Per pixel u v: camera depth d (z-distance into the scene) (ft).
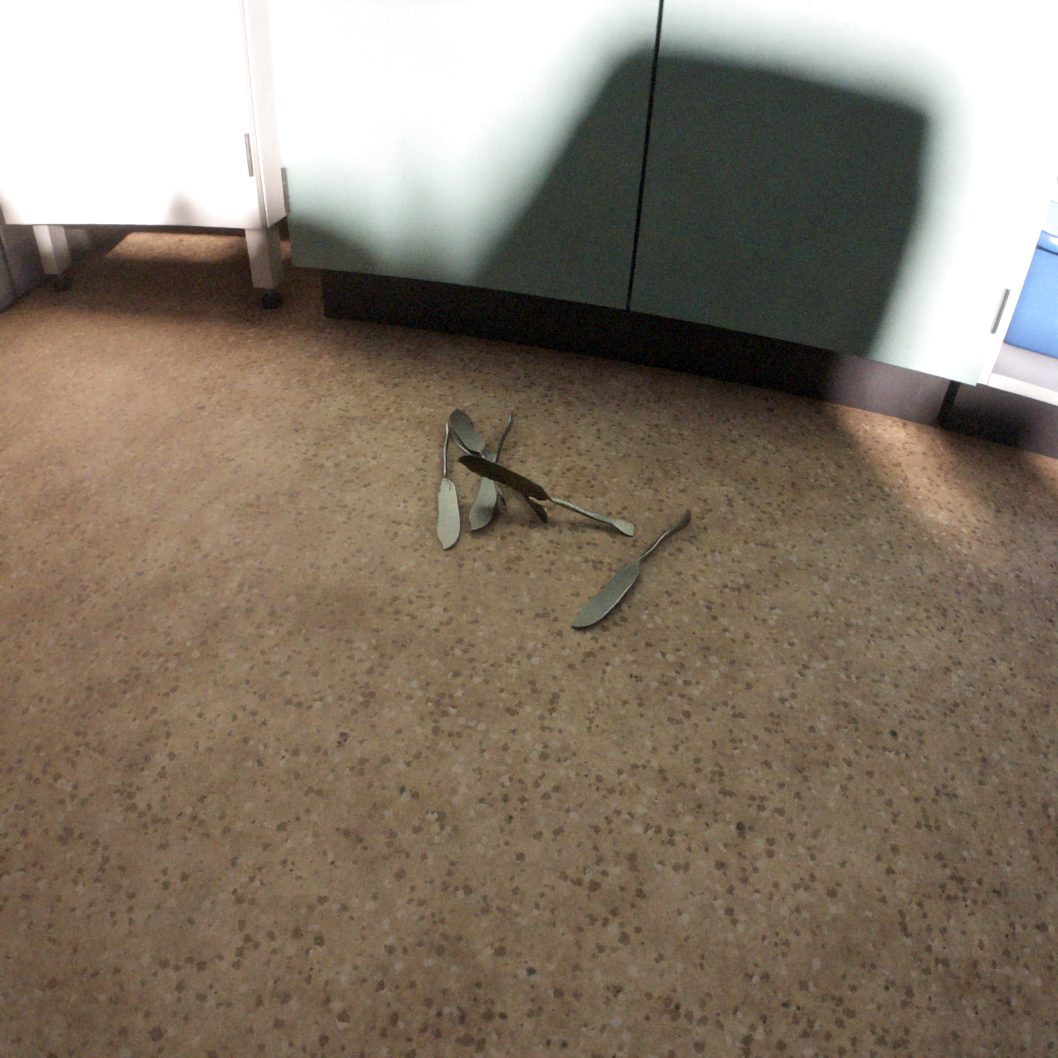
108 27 2.368
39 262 3.363
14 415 2.492
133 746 1.545
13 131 2.681
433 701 1.725
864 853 1.503
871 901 1.420
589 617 1.948
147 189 2.789
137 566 1.962
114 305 3.222
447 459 2.438
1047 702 1.843
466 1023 1.213
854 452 2.692
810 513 2.382
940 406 2.851
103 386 2.666
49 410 2.526
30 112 2.619
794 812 1.572
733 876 1.456
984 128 2.004
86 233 3.677
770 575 2.142
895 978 1.298
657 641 1.919
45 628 1.761
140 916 1.271
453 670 1.798
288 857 1.407
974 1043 1.192
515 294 2.953
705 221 2.415
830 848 1.510
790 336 2.600
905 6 1.854
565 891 1.413
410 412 2.635
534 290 2.694
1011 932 1.359
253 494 2.233
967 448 2.817
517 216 2.533
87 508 2.126
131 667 1.705
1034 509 2.544
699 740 1.701
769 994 1.279
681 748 1.681
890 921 1.387
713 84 2.138
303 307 3.243
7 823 1.354
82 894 1.279
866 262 2.373
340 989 1.232
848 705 1.804
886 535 2.333
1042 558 2.324
